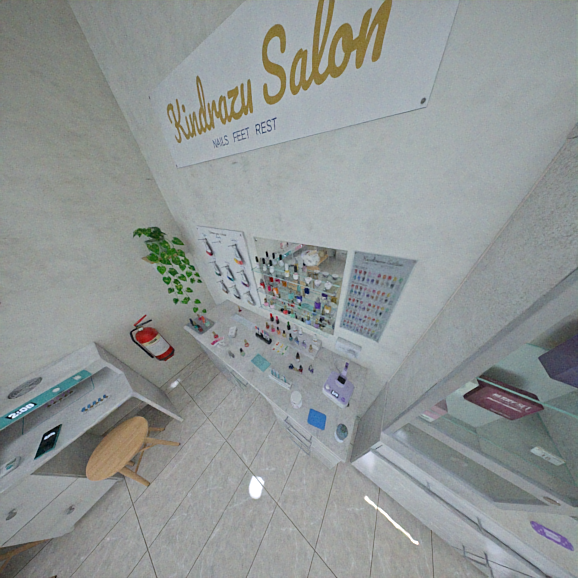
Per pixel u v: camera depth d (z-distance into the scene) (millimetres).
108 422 1379
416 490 728
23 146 762
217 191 869
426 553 896
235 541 957
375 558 892
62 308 997
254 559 908
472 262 441
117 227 1094
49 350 1001
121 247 1138
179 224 1351
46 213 860
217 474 1188
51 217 876
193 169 883
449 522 711
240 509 1052
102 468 947
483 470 614
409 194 440
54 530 928
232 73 519
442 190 401
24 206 805
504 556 591
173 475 1196
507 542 559
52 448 818
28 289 880
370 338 805
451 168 375
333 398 793
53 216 880
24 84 725
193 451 1301
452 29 289
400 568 865
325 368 970
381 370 893
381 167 443
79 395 1042
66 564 925
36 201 828
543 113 284
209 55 529
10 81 700
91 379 1131
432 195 416
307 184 580
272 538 959
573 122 274
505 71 283
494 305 320
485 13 267
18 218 801
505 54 276
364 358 920
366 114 400
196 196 1002
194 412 1533
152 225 1247
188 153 828
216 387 1718
